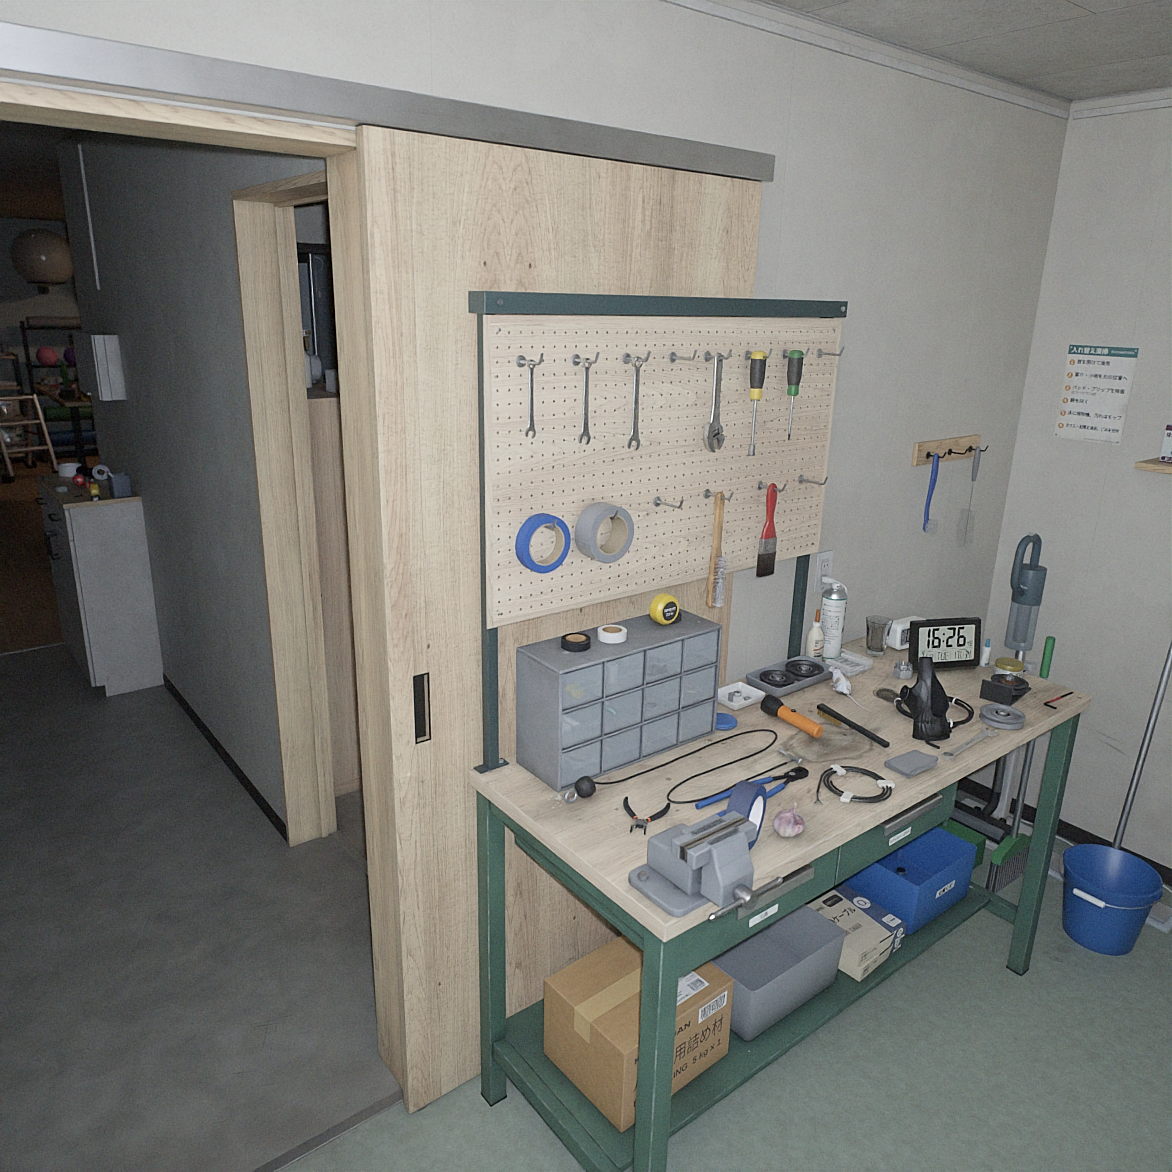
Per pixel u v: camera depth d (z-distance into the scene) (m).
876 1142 2.004
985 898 2.551
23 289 9.175
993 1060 2.230
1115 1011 2.396
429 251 1.550
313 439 2.929
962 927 2.705
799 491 2.216
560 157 1.663
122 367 3.823
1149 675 2.871
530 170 1.631
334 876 2.867
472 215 1.583
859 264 2.342
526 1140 1.987
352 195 1.547
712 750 1.953
